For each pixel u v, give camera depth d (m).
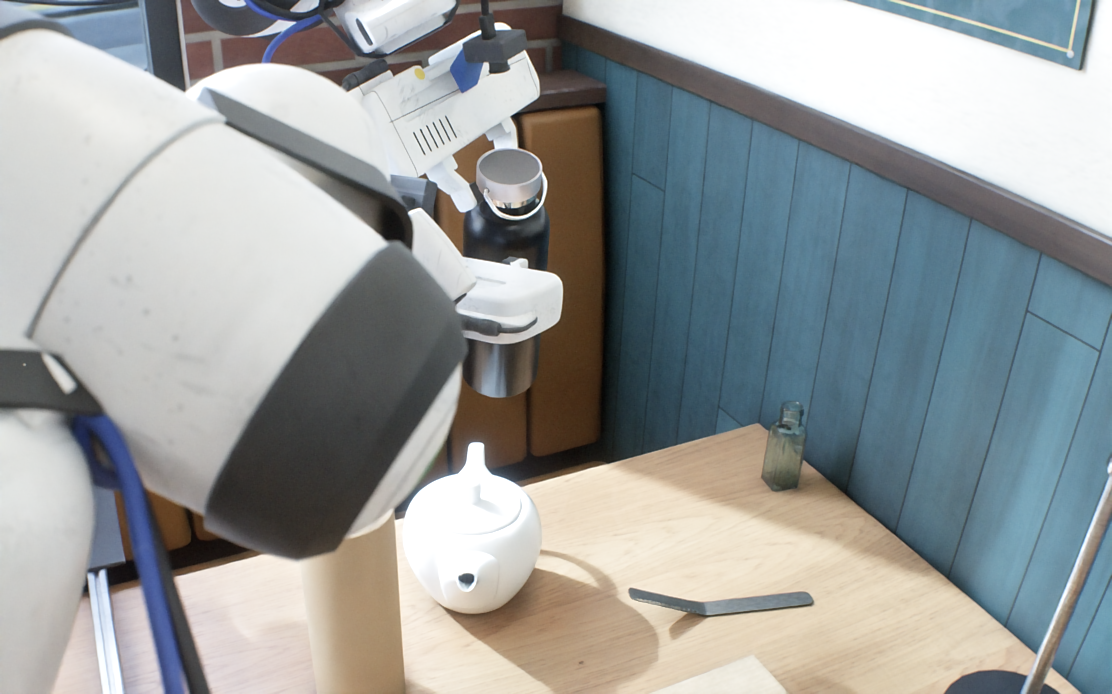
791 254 1.255
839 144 1.113
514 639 1.049
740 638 1.040
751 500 1.240
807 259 1.229
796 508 1.224
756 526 1.196
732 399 1.445
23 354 0.267
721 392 1.467
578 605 1.090
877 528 1.186
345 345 0.276
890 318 1.119
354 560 0.849
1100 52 0.793
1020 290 0.941
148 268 0.270
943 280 1.032
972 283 0.996
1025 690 0.881
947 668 0.990
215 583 1.127
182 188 0.278
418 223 0.666
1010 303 0.956
